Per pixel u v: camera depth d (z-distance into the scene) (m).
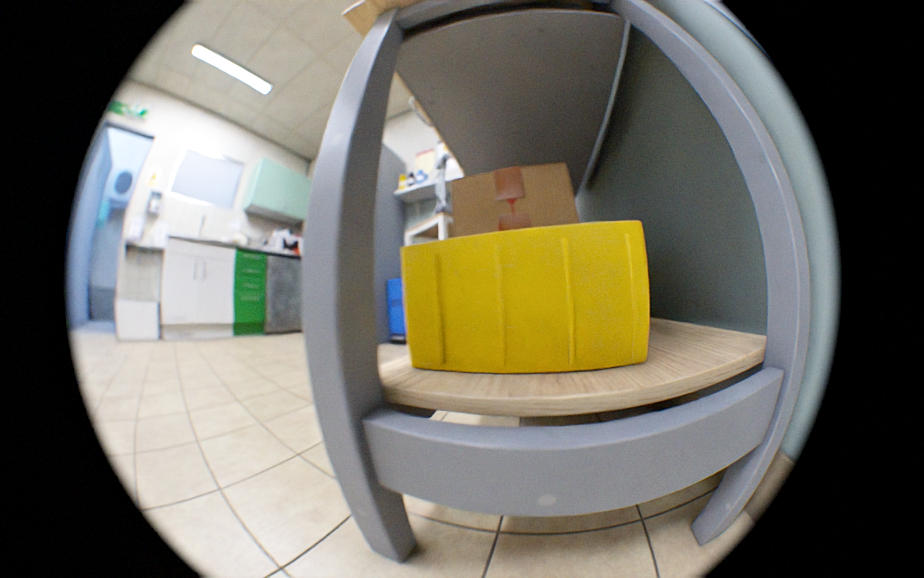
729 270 0.154
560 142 0.465
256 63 0.834
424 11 0.164
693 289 0.256
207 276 1.158
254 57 0.749
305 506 0.163
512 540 0.138
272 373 0.739
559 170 0.329
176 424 0.159
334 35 0.944
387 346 1.539
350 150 0.141
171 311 0.773
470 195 0.383
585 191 0.911
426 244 0.211
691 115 0.143
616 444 0.077
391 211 1.876
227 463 0.168
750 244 0.102
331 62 1.258
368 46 0.164
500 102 0.351
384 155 1.769
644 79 0.209
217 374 0.551
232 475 0.148
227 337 1.338
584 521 0.137
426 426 0.126
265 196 1.950
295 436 0.349
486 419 0.497
